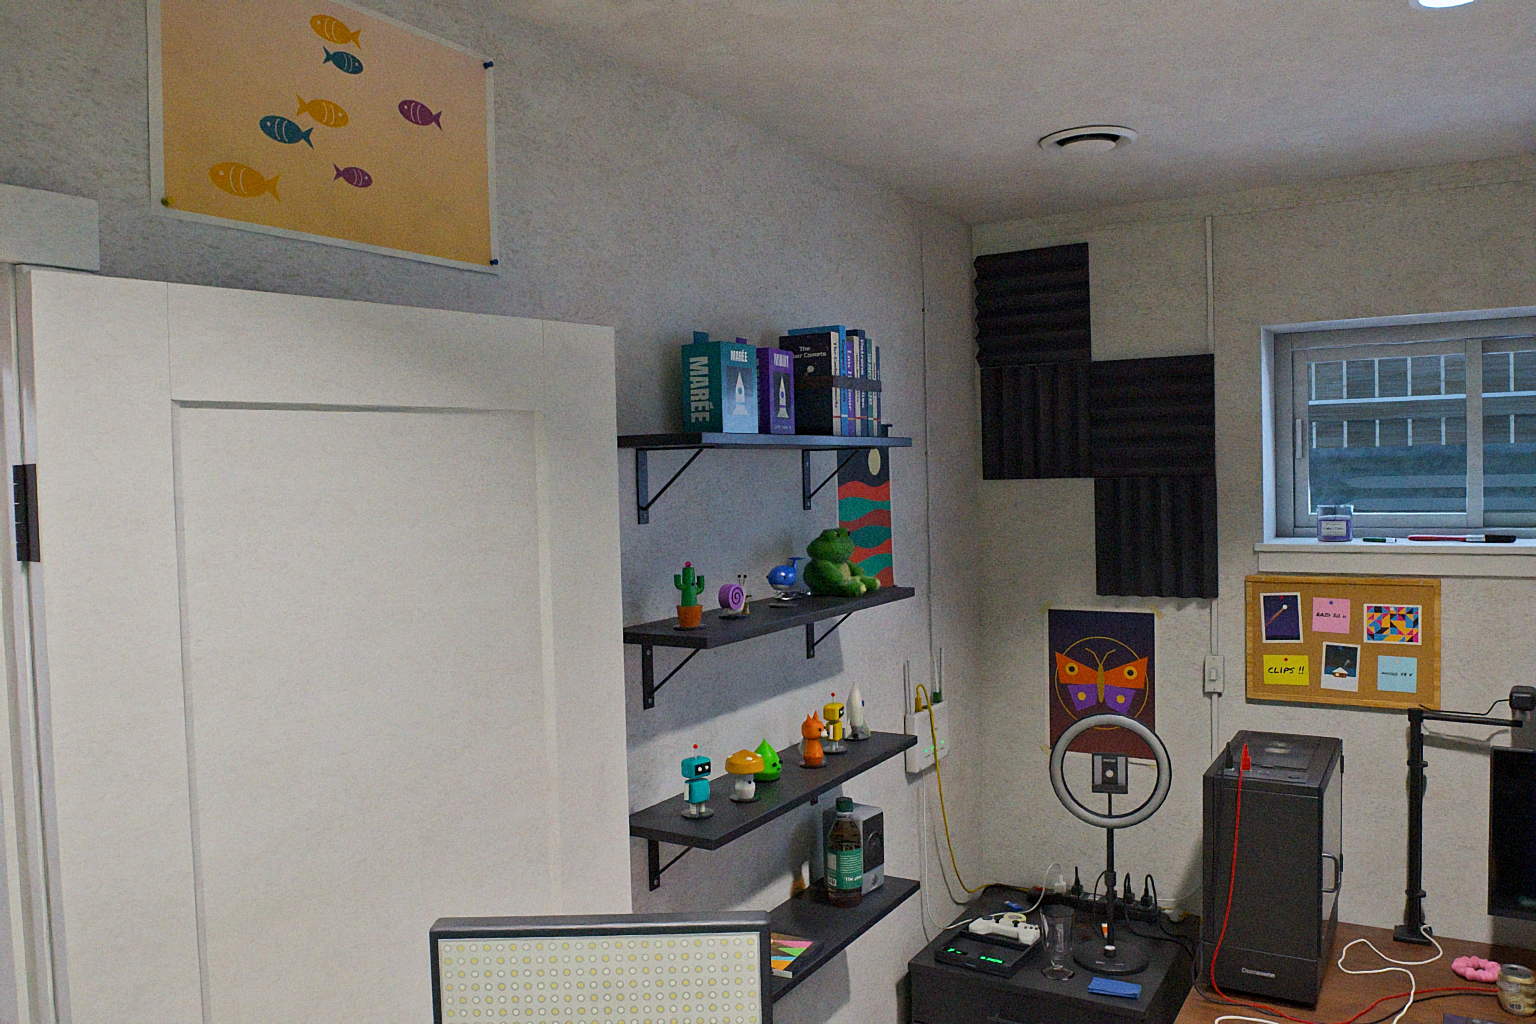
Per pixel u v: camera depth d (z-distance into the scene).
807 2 1.586
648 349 1.878
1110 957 2.568
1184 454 2.826
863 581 2.240
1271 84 1.966
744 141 2.129
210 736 1.148
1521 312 2.557
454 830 1.370
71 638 1.042
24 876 1.078
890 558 2.655
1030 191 2.728
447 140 1.504
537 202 1.653
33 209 1.042
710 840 1.697
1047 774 3.063
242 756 1.173
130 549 1.082
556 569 1.478
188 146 1.193
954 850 2.990
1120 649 2.945
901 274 2.718
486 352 1.395
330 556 1.248
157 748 1.101
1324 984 2.360
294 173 1.304
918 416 2.798
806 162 2.329
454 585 1.370
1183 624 2.863
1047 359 2.993
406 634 1.321
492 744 1.412
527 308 1.636
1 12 1.032
